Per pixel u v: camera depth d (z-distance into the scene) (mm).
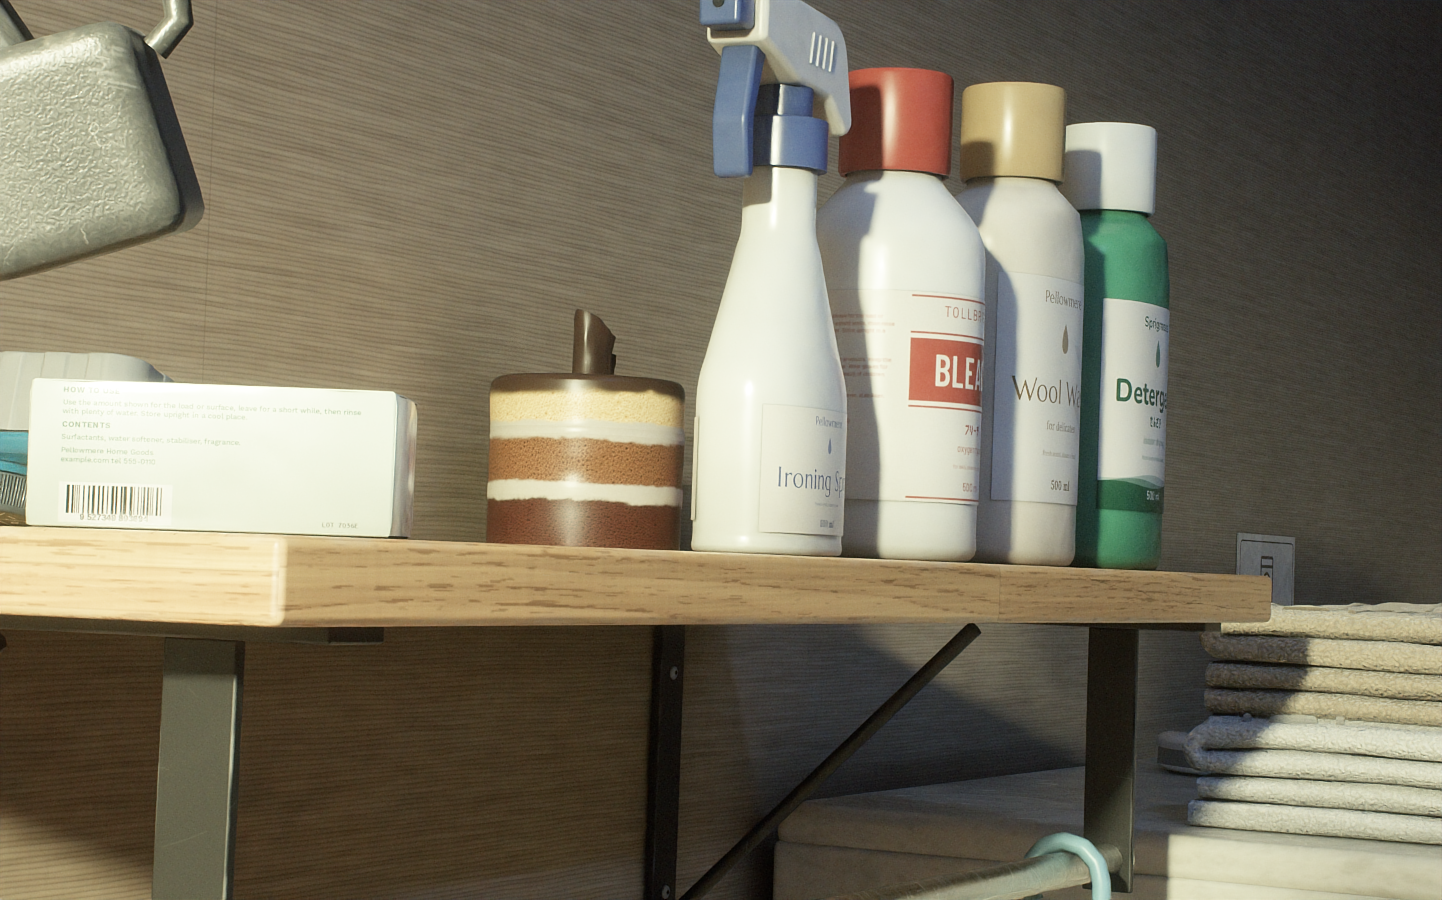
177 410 763
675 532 1259
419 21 1266
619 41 1419
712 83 1505
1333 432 2517
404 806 1264
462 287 1298
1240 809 1485
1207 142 2209
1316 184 2461
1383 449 2658
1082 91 1976
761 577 903
